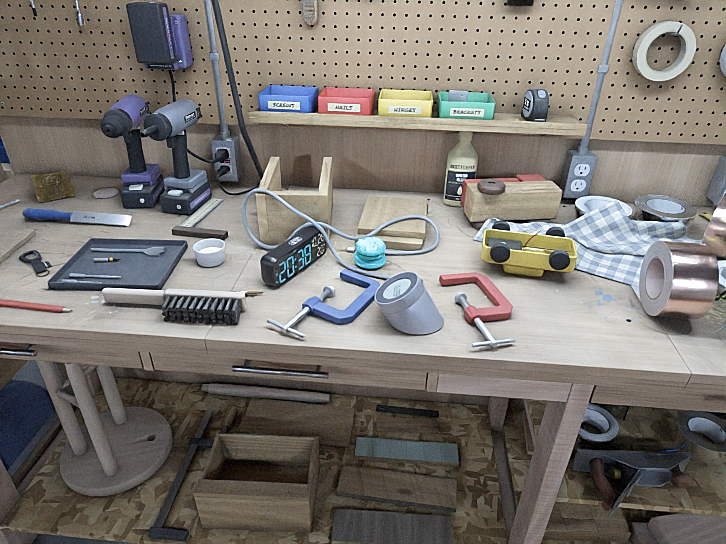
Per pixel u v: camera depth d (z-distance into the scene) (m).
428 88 1.177
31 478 1.465
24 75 1.247
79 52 1.206
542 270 0.978
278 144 1.307
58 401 1.364
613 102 1.157
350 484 1.423
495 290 0.925
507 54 1.125
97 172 1.395
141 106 1.182
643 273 0.917
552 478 1.038
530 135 1.211
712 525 1.274
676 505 1.092
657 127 1.176
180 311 0.852
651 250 0.893
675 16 1.059
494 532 1.331
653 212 1.129
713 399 0.894
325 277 0.981
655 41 1.086
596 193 1.298
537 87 1.155
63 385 1.372
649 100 1.148
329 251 1.064
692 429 1.259
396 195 1.314
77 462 1.456
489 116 1.099
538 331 0.850
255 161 1.238
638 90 1.139
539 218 1.163
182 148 1.167
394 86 1.182
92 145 1.355
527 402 1.351
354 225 1.167
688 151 1.224
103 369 1.461
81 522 1.339
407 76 1.168
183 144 1.166
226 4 1.124
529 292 0.947
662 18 1.063
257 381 1.750
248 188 1.339
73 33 1.185
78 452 1.469
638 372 0.777
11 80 1.256
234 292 0.872
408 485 1.423
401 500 1.384
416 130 1.230
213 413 1.658
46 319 0.859
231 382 1.764
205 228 1.145
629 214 1.119
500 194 1.120
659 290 0.896
